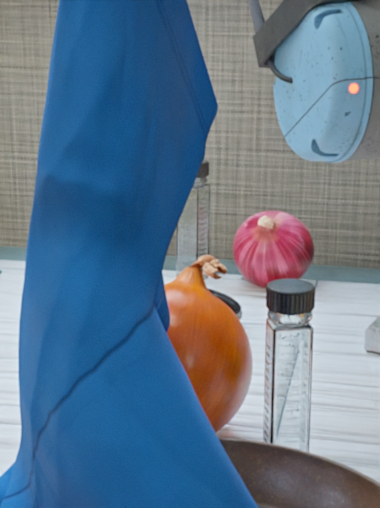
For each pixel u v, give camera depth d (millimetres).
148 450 351
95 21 350
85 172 354
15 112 932
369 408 566
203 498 351
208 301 505
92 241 356
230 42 879
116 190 357
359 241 904
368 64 547
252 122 894
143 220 366
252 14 629
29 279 371
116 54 353
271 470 460
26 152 940
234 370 494
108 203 357
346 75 545
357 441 528
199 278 530
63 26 355
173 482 350
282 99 611
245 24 873
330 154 579
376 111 556
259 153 900
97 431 355
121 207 359
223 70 887
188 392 365
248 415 556
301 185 900
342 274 811
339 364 626
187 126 385
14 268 809
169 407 357
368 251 905
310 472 452
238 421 549
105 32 352
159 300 449
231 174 910
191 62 390
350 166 888
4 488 423
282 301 469
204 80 401
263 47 615
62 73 355
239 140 900
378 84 551
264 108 889
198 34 883
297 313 470
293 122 599
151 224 369
